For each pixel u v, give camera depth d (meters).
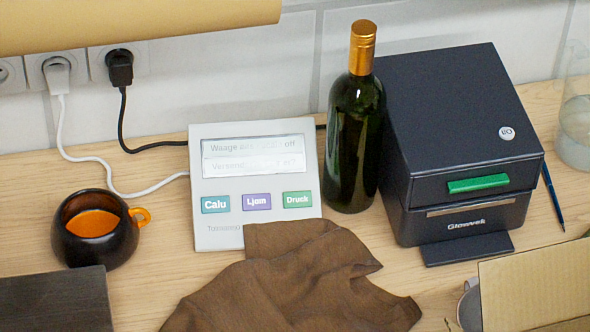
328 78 1.702
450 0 1.651
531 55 1.765
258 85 1.681
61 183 1.619
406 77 1.568
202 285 1.503
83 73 1.581
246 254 1.535
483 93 1.550
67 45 1.231
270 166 1.566
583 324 1.323
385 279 1.519
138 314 1.465
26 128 1.640
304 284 1.502
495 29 1.710
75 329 1.389
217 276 1.480
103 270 1.456
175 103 1.669
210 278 1.512
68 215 1.552
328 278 1.490
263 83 1.680
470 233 1.557
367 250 1.551
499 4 1.678
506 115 1.522
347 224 1.585
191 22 1.239
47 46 1.223
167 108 1.672
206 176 1.556
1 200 1.592
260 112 1.719
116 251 1.489
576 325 1.320
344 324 1.438
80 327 1.392
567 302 1.300
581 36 1.761
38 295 1.423
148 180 1.630
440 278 1.522
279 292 1.477
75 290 1.431
